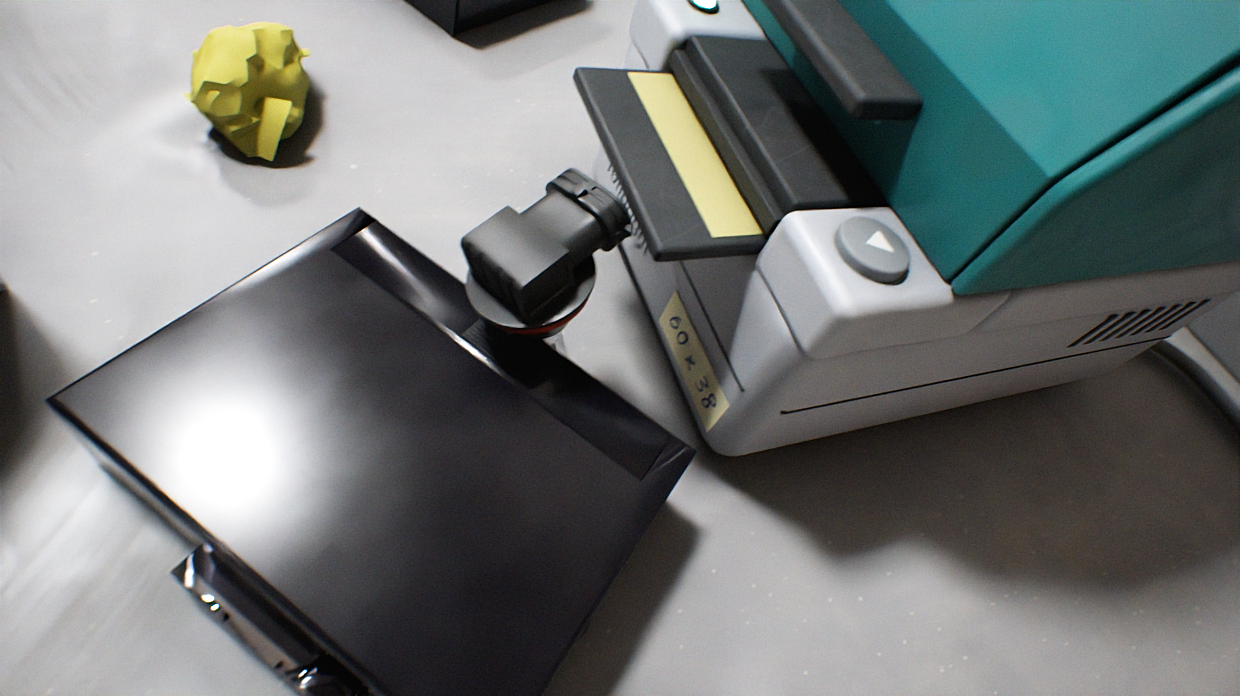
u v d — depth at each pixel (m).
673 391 0.212
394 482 0.140
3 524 0.144
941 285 0.144
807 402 0.167
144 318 0.179
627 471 0.156
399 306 0.167
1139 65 0.115
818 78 0.174
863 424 0.202
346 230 0.176
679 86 0.186
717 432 0.184
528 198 0.247
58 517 0.147
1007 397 0.252
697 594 0.175
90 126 0.213
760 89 0.173
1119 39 0.118
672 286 0.197
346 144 0.238
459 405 0.155
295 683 0.125
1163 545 0.229
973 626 0.191
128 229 0.194
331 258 0.170
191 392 0.140
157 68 0.235
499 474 0.148
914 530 0.205
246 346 0.150
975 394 0.215
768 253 0.153
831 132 0.170
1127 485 0.242
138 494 0.145
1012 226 0.130
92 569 0.143
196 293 0.188
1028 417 0.249
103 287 0.182
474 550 0.137
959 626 0.190
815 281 0.139
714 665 0.166
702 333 0.184
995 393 0.223
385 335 0.161
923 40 0.143
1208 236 0.159
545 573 0.138
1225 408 0.274
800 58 0.179
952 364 0.180
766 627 0.175
